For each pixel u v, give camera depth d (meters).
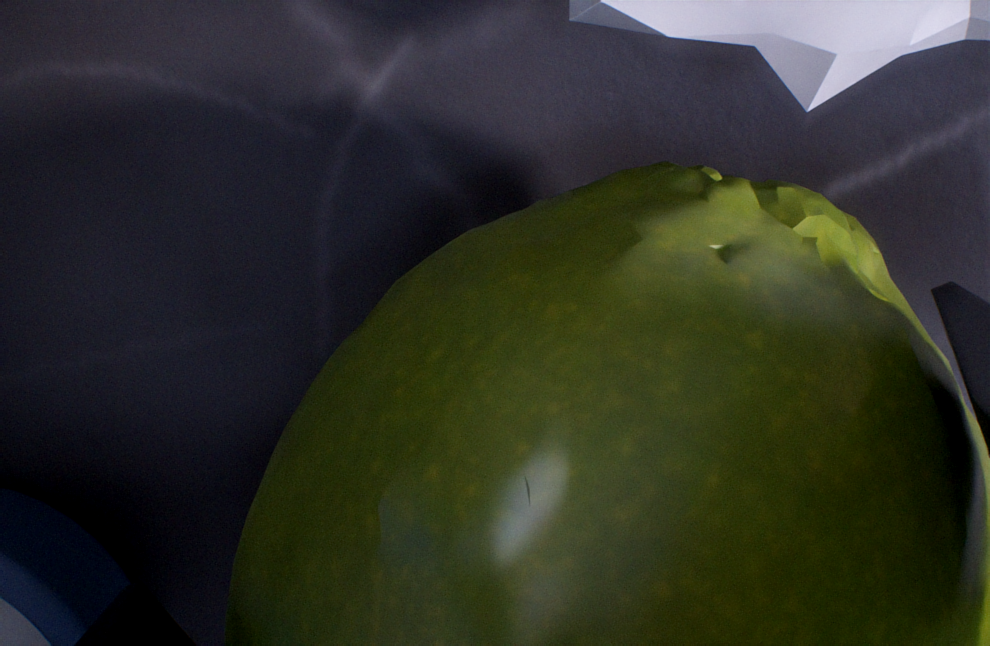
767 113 0.128
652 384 0.083
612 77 0.128
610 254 0.091
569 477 0.081
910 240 0.130
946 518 0.086
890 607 0.082
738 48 0.127
